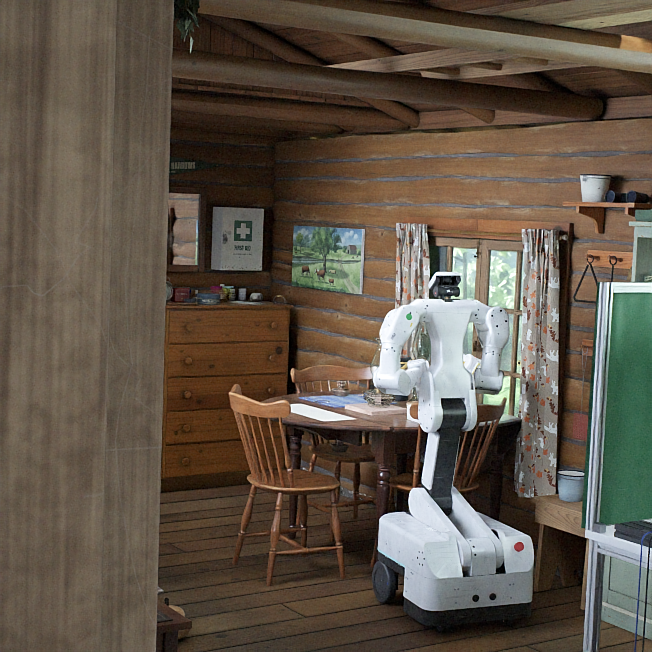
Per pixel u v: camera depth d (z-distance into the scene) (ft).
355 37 19.867
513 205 20.896
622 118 19.181
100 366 0.878
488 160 21.367
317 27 10.999
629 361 12.931
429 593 16.831
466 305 18.049
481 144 21.501
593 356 12.643
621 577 17.537
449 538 17.093
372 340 24.343
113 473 1.055
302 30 20.946
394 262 23.679
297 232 26.361
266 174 27.163
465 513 17.966
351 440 20.114
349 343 24.950
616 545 12.410
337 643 16.477
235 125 24.044
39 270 0.846
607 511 12.965
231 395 19.146
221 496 24.680
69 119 0.847
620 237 18.902
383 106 22.896
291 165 26.668
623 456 13.000
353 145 24.720
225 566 19.835
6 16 0.817
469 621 17.045
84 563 0.884
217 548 20.887
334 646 16.365
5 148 0.825
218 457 25.453
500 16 12.142
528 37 12.184
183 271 26.186
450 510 18.340
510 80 20.106
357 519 23.240
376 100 22.776
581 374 19.625
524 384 20.273
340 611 17.817
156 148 1.048
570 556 19.437
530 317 19.984
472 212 21.752
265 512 23.508
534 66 16.464
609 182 18.725
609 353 12.743
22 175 0.833
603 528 12.623
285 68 16.230
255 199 27.068
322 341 25.764
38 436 0.857
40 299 0.848
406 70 16.952
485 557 17.091
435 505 17.913
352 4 11.050
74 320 0.863
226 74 15.779
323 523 22.838
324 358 25.741
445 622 16.905
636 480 13.126
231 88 21.393
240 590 18.615
